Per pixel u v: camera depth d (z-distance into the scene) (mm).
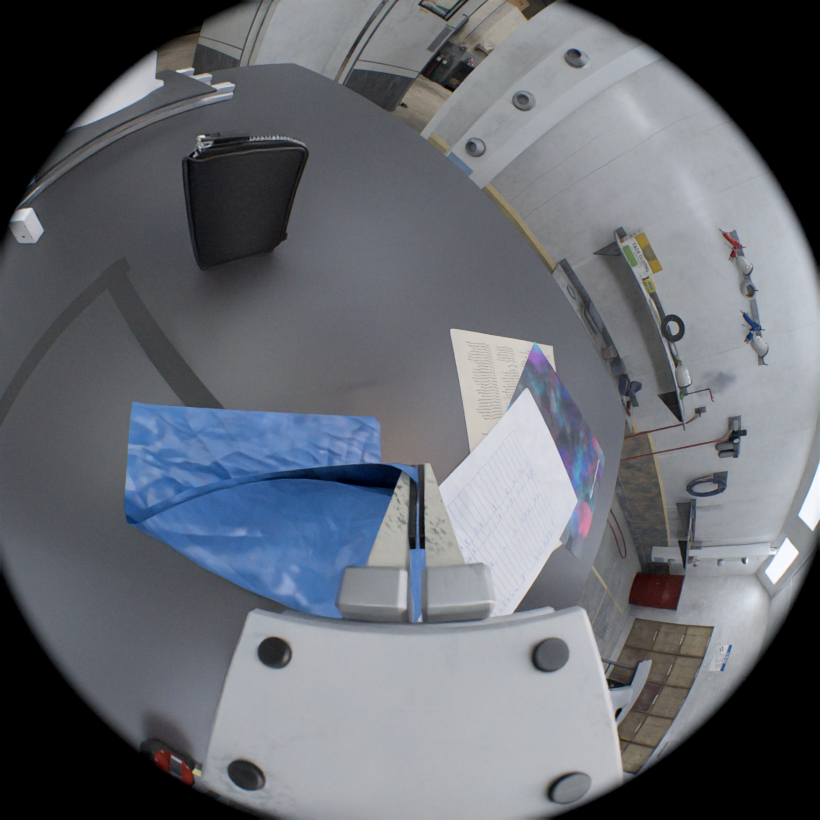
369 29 552
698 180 429
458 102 869
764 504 850
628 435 1813
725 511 1303
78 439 96
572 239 1188
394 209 276
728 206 377
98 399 110
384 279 248
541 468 313
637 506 2220
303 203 218
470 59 2400
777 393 578
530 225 1286
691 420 1221
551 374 365
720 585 1509
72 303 95
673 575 2174
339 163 251
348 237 237
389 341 237
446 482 239
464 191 371
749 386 779
